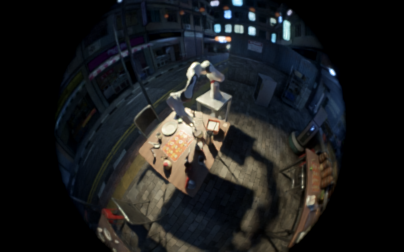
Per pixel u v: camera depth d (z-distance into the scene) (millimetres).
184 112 687
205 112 2210
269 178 1080
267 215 670
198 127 945
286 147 1354
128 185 1135
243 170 1273
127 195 997
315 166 340
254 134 1688
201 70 752
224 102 1209
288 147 1341
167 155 764
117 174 1243
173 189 1173
